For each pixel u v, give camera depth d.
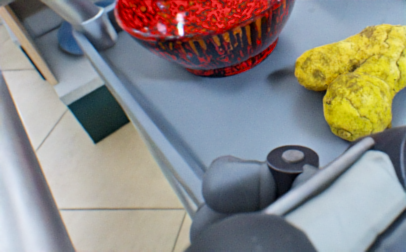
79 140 1.314
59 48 1.326
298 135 0.229
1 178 0.123
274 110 0.247
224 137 0.233
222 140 0.232
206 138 0.234
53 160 1.257
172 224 1.046
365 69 0.224
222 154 0.224
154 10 0.298
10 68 1.675
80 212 1.101
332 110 0.209
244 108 0.250
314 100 0.250
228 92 0.264
